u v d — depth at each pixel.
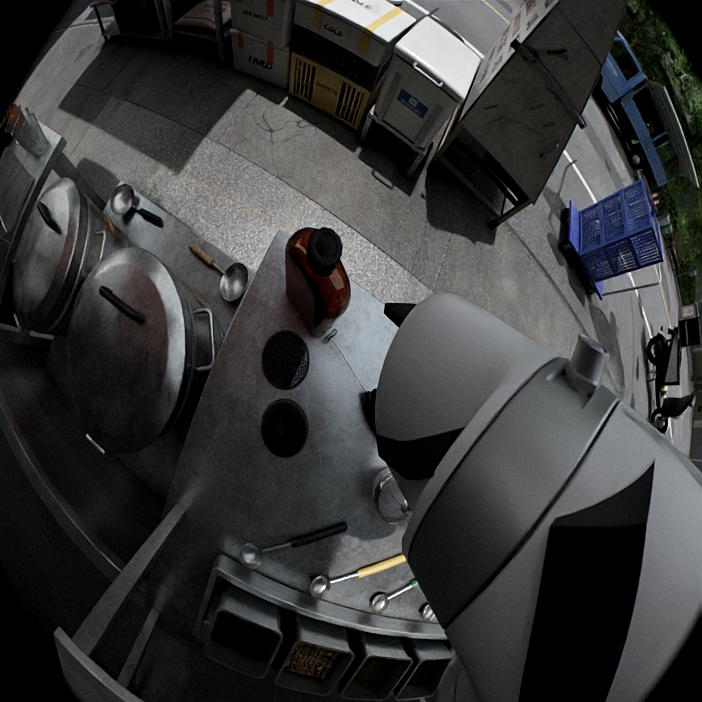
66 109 0.746
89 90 0.828
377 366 0.451
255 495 0.380
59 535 0.679
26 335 0.273
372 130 1.449
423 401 0.078
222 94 1.191
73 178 0.426
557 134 0.830
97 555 0.264
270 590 0.341
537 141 0.933
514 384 0.053
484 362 0.066
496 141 1.085
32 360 0.725
